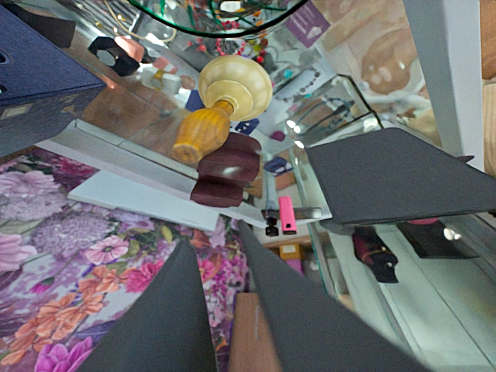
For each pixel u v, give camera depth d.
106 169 0.307
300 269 1.068
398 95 0.771
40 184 0.808
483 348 0.422
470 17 0.129
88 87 0.161
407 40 0.735
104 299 0.706
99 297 0.701
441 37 0.142
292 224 0.300
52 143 0.258
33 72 0.130
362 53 0.780
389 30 0.711
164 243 0.992
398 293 0.582
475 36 0.138
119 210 0.951
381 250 0.550
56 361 0.554
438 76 0.176
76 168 0.948
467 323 0.458
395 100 0.768
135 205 0.946
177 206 1.110
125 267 0.813
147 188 1.056
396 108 0.868
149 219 1.024
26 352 0.532
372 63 0.811
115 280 0.763
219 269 1.104
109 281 0.749
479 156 0.246
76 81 0.154
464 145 0.231
